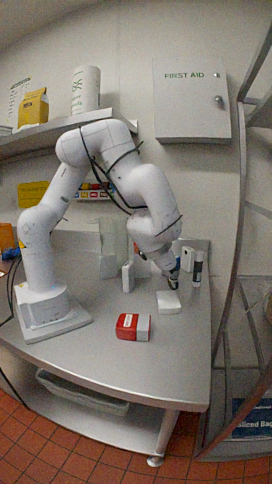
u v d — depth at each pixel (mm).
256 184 752
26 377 816
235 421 305
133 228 434
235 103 690
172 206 399
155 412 677
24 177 1106
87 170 513
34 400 679
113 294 625
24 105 752
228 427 319
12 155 1047
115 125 372
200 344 394
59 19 769
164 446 413
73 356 363
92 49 792
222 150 764
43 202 510
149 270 724
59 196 516
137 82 788
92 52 797
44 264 434
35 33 839
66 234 1062
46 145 925
